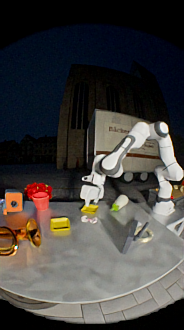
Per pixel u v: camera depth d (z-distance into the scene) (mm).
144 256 184
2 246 160
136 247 232
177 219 417
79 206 574
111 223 397
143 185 2905
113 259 195
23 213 413
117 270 151
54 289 80
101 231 341
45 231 312
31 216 402
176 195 1046
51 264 162
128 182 3077
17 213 398
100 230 348
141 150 2927
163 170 527
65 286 96
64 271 146
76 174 5206
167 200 511
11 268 97
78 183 3158
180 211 497
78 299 60
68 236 303
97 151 2690
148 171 3109
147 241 249
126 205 580
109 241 280
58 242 263
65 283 106
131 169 2976
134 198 1843
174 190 1279
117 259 193
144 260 168
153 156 3066
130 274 129
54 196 1913
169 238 228
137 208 527
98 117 2527
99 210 527
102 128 2606
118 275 133
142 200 1710
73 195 2038
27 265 132
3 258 116
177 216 448
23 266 123
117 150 407
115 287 94
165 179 556
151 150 3004
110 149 2749
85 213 491
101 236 310
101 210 527
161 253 173
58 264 168
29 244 220
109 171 397
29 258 161
